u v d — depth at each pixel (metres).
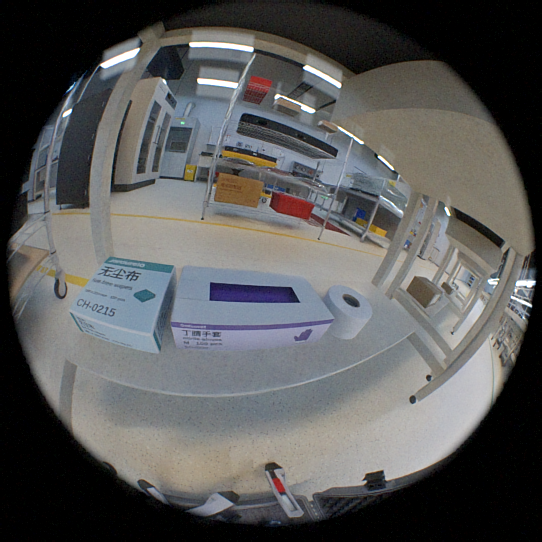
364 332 0.323
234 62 2.440
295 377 0.203
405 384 0.352
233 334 0.199
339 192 3.380
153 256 0.654
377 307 0.435
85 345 0.105
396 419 0.228
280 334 0.226
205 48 1.667
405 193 2.409
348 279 1.025
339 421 0.257
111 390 0.158
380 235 2.694
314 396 0.327
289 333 0.231
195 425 0.195
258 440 0.201
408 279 1.526
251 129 1.096
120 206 1.093
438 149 0.123
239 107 3.585
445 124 0.062
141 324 0.152
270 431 0.226
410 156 0.216
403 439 0.147
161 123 1.711
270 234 1.380
